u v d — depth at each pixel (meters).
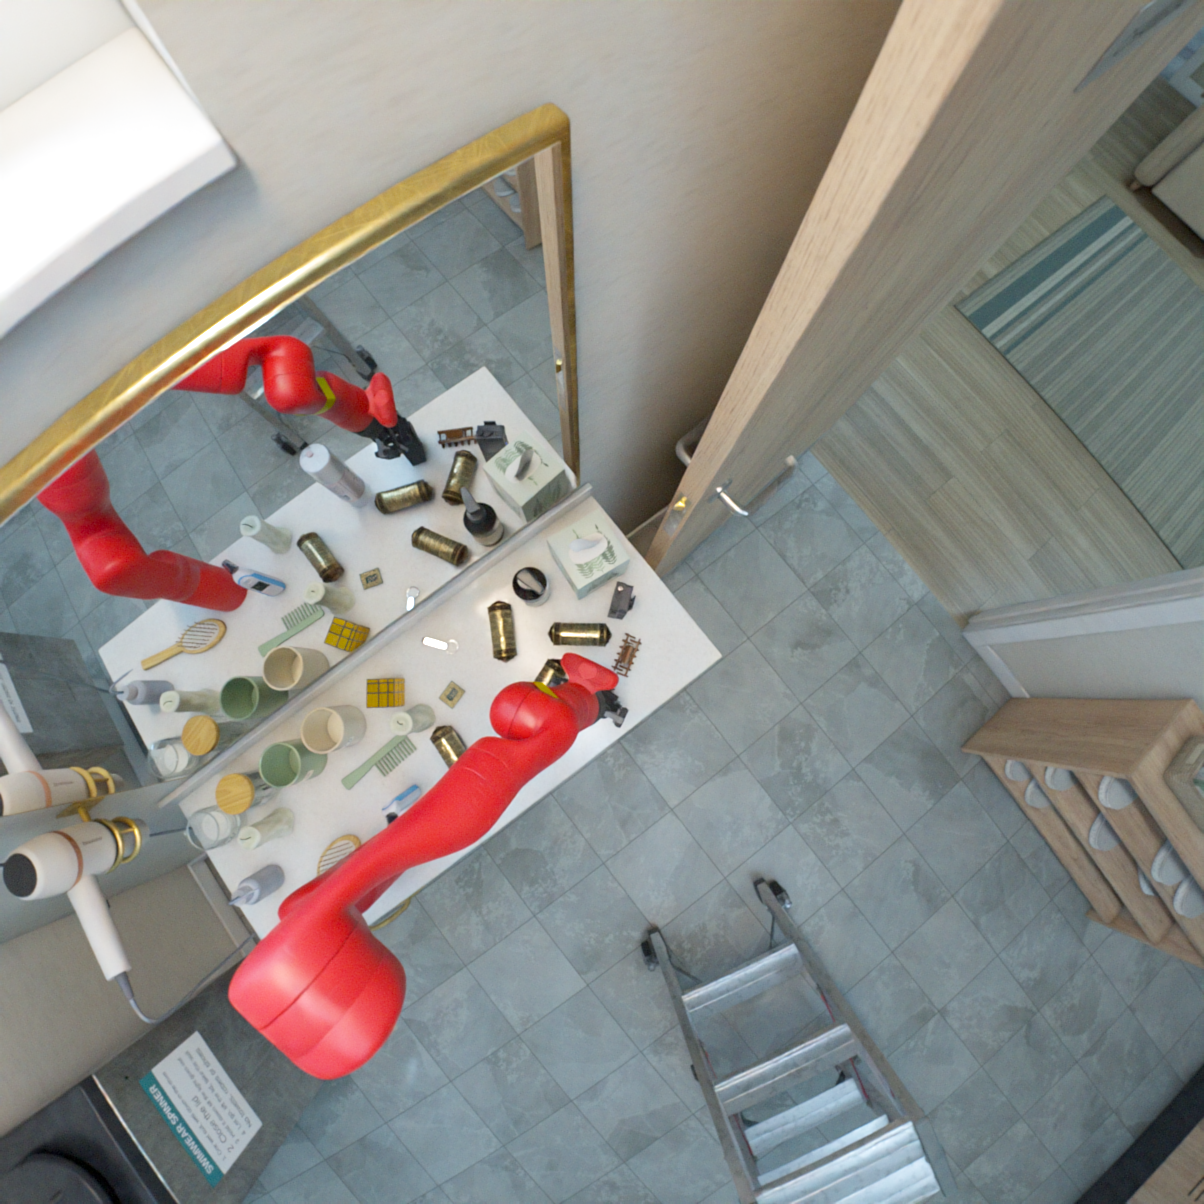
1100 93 0.401
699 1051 1.144
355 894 0.347
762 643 1.765
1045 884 1.602
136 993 1.145
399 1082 1.513
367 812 0.948
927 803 1.662
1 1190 0.608
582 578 0.897
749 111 0.412
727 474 0.715
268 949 0.294
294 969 0.288
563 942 1.597
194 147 0.196
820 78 0.422
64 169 0.197
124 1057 0.759
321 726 0.947
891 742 1.700
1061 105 0.338
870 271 0.354
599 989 1.569
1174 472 1.869
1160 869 1.165
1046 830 1.543
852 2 0.357
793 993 1.558
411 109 0.255
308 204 0.266
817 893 1.616
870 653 1.755
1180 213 2.009
